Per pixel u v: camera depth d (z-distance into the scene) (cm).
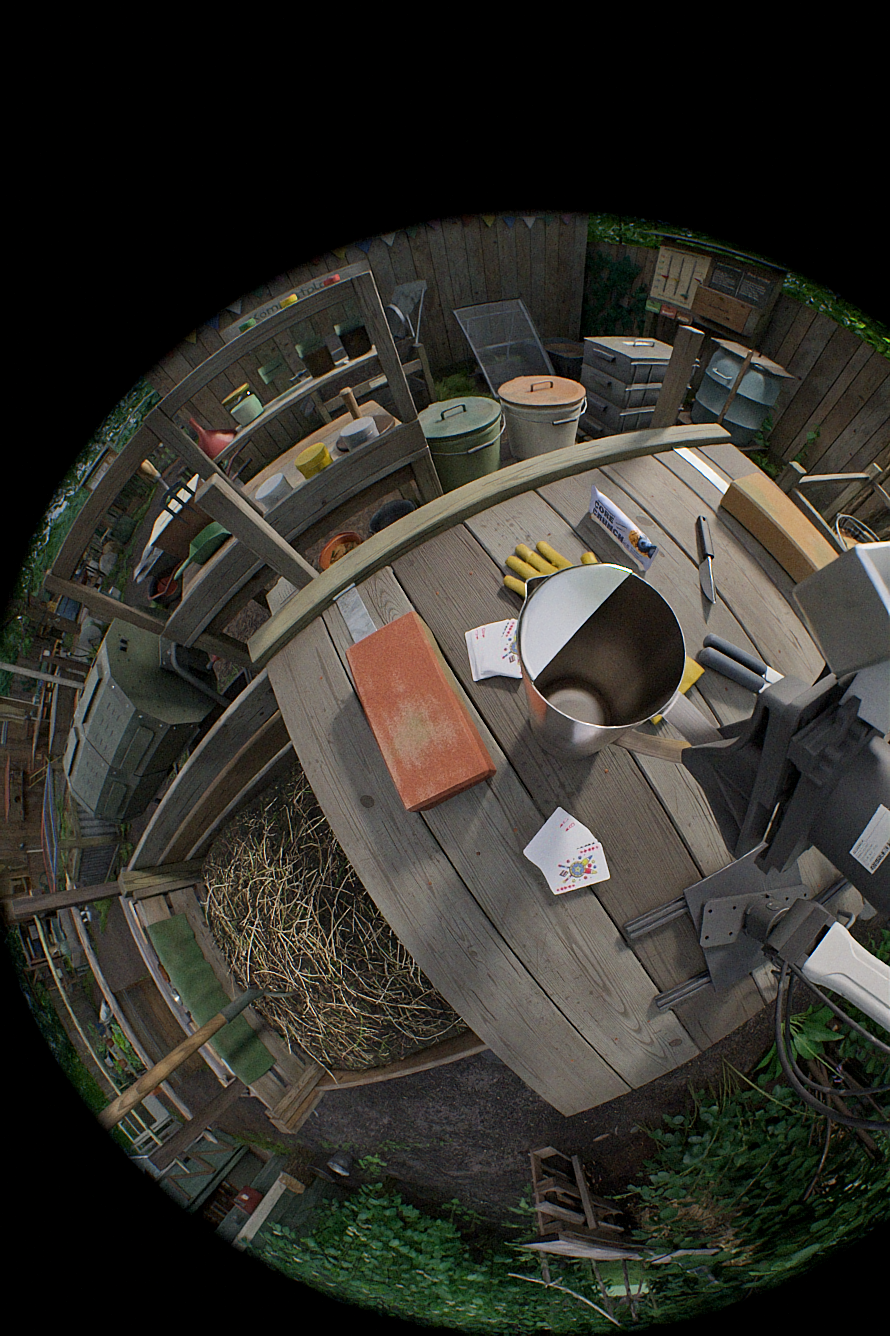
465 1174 128.7
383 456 53.4
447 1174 128.1
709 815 43.4
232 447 24.9
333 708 44.0
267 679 52.4
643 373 62.4
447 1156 130.0
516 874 43.1
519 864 43.2
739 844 14.6
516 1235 121.1
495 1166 129.7
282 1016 64.8
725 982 39.8
